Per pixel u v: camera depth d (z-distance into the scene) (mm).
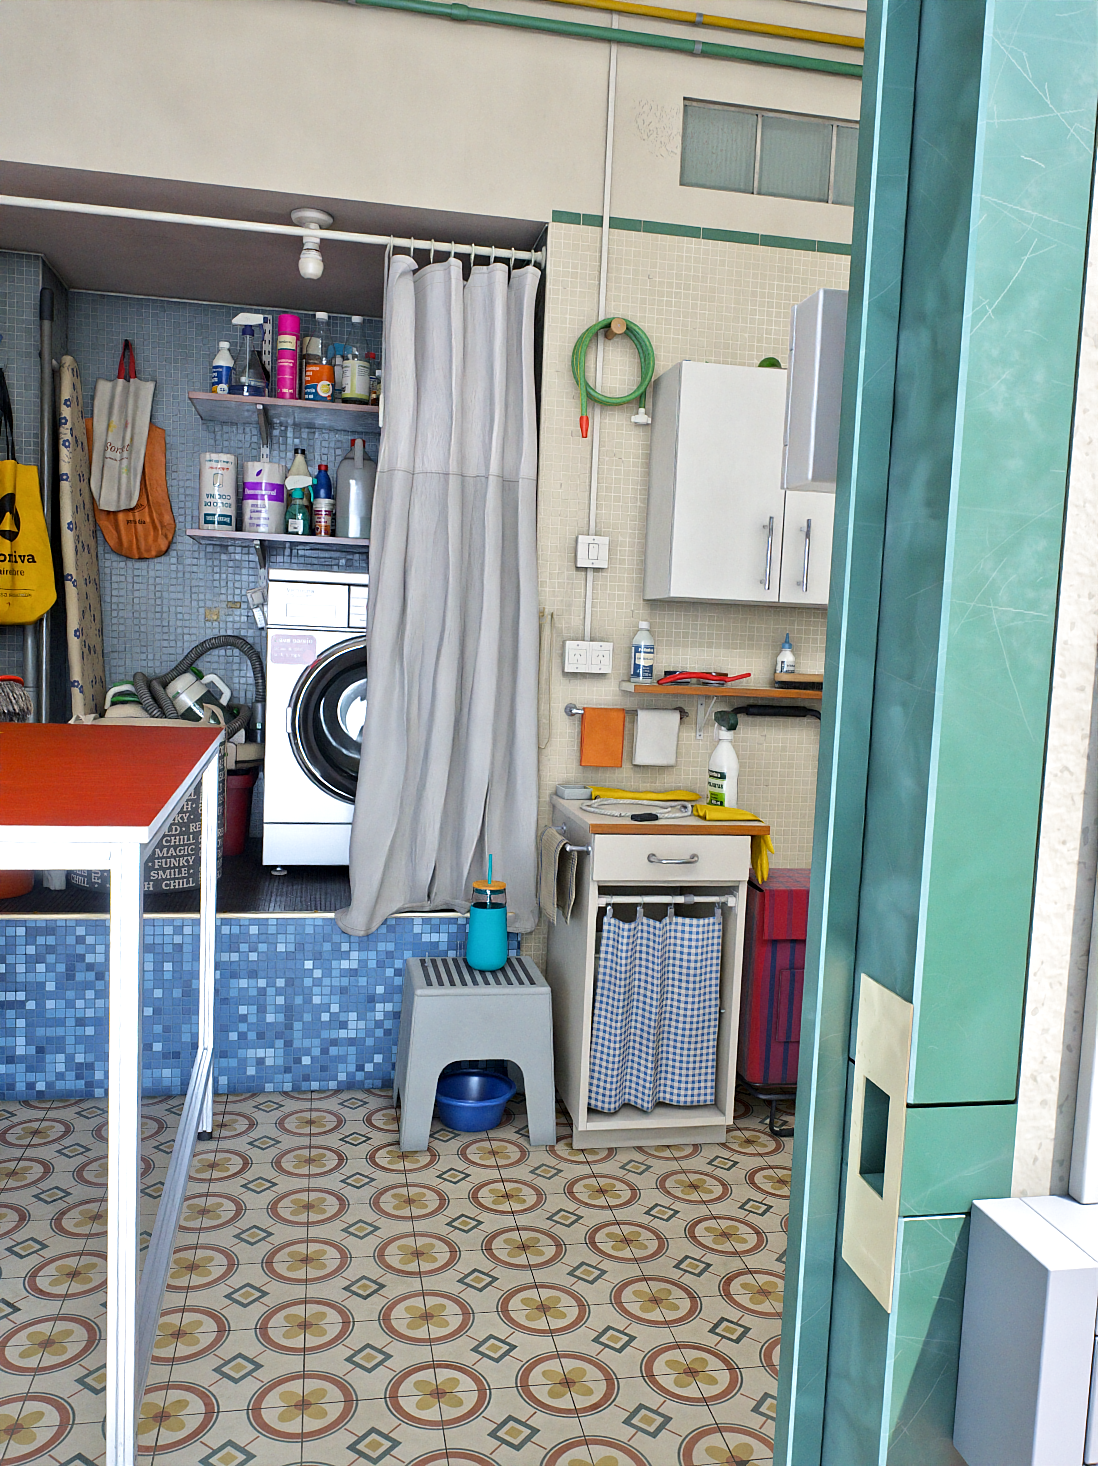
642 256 2837
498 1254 2149
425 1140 2564
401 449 2780
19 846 1265
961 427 313
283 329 3402
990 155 307
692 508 2682
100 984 2746
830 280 2933
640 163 2813
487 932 2684
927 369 329
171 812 1618
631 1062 2605
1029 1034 335
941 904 326
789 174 3900
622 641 2923
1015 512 318
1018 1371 312
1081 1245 313
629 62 2785
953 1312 340
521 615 2823
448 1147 2586
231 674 3733
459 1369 1808
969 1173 336
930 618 324
